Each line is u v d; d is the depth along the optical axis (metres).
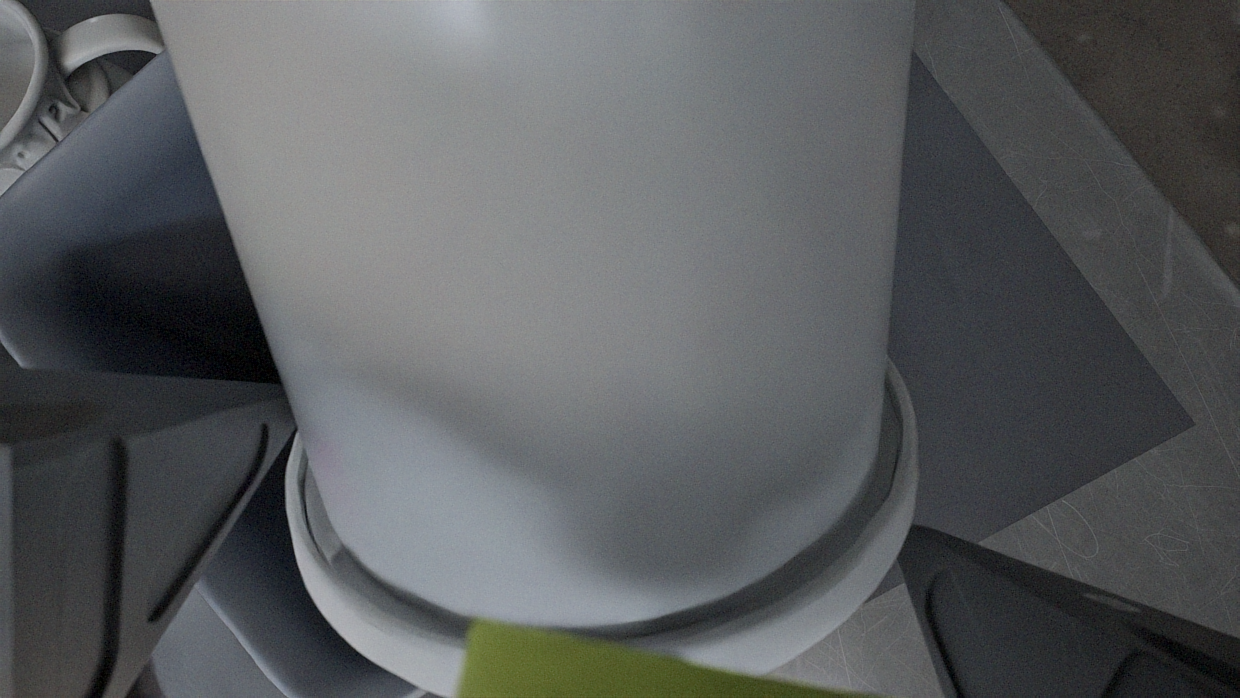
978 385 0.361
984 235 0.380
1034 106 0.396
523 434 0.085
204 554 0.095
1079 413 0.353
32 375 0.086
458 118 0.067
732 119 0.072
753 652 0.100
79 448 0.063
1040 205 0.382
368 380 0.087
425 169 0.070
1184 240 0.370
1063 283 0.370
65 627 0.068
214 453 0.090
